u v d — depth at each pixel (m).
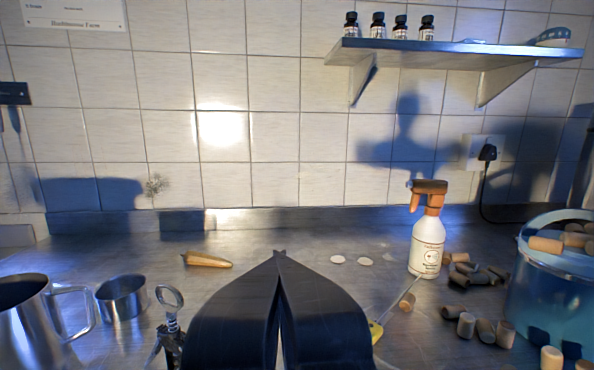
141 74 0.710
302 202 0.854
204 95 0.740
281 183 0.830
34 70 0.681
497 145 0.827
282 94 0.762
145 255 0.664
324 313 0.069
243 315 0.068
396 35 0.657
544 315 0.398
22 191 0.706
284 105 0.770
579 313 0.370
